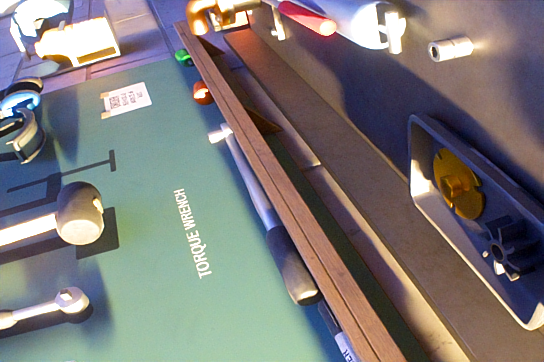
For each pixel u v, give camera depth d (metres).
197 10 0.899
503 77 0.347
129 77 1.093
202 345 0.497
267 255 0.588
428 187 0.547
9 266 0.641
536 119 0.330
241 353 0.483
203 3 0.893
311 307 0.517
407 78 0.503
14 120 1.023
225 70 1.033
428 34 0.424
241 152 0.678
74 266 0.623
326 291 0.421
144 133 0.871
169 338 0.510
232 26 1.194
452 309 0.462
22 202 0.761
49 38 1.198
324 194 0.691
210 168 0.751
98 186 0.761
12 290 0.602
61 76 1.239
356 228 0.628
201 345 0.498
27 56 1.228
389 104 0.577
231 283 0.561
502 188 0.366
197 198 0.697
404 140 0.578
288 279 0.485
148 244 0.636
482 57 0.362
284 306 0.523
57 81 1.215
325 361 0.461
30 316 0.532
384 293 0.515
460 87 0.412
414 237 0.548
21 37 1.378
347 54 0.640
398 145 0.601
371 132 0.676
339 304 0.407
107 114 0.957
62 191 0.643
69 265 0.626
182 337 0.509
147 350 0.501
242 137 0.640
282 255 0.507
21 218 0.726
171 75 1.060
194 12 0.901
